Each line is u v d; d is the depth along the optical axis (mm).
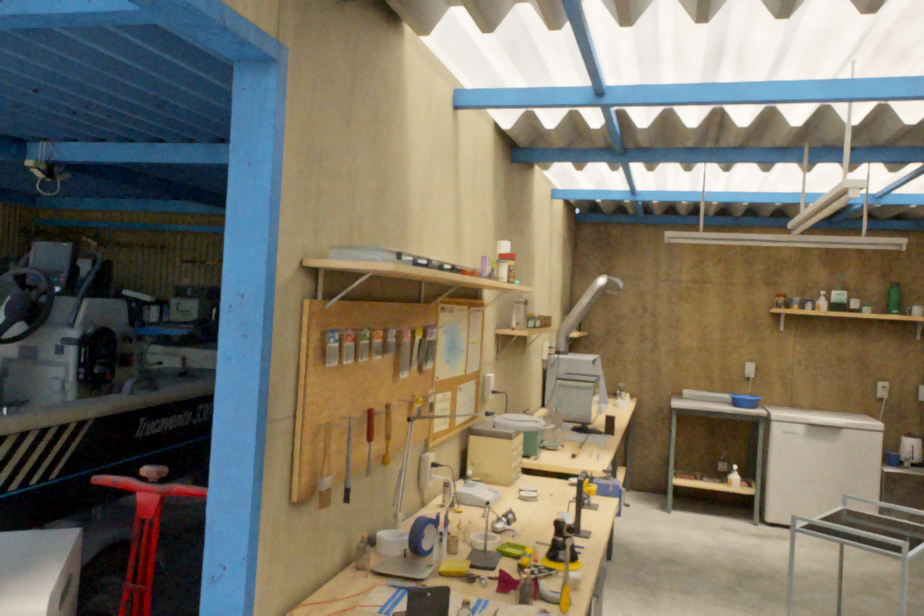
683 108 3109
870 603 4184
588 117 3233
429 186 2696
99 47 2716
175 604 3587
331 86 1912
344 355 1961
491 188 3574
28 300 3236
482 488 2989
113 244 7491
